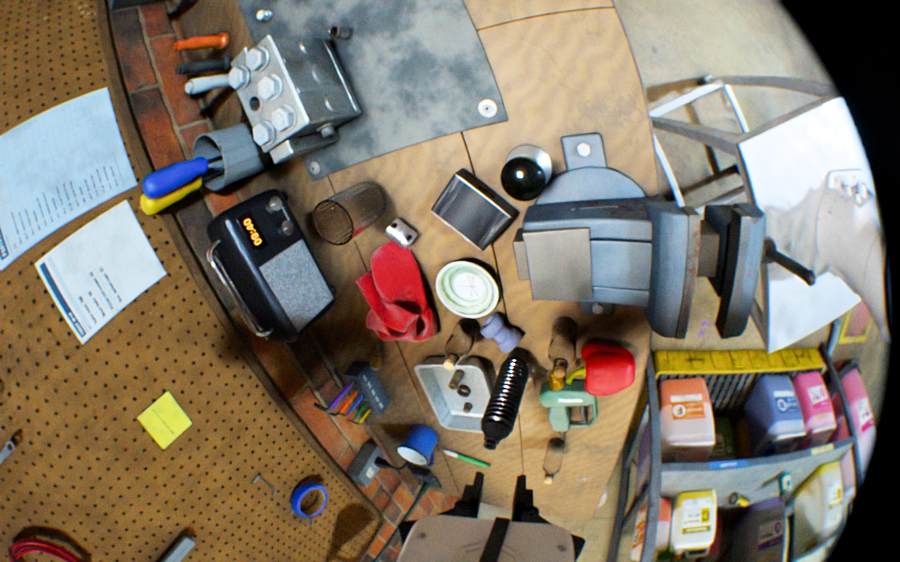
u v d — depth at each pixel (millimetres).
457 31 255
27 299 242
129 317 394
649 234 212
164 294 466
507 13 217
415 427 783
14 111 146
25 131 181
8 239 202
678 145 671
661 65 529
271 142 336
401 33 282
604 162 265
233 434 547
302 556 655
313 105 306
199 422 490
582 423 499
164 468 421
